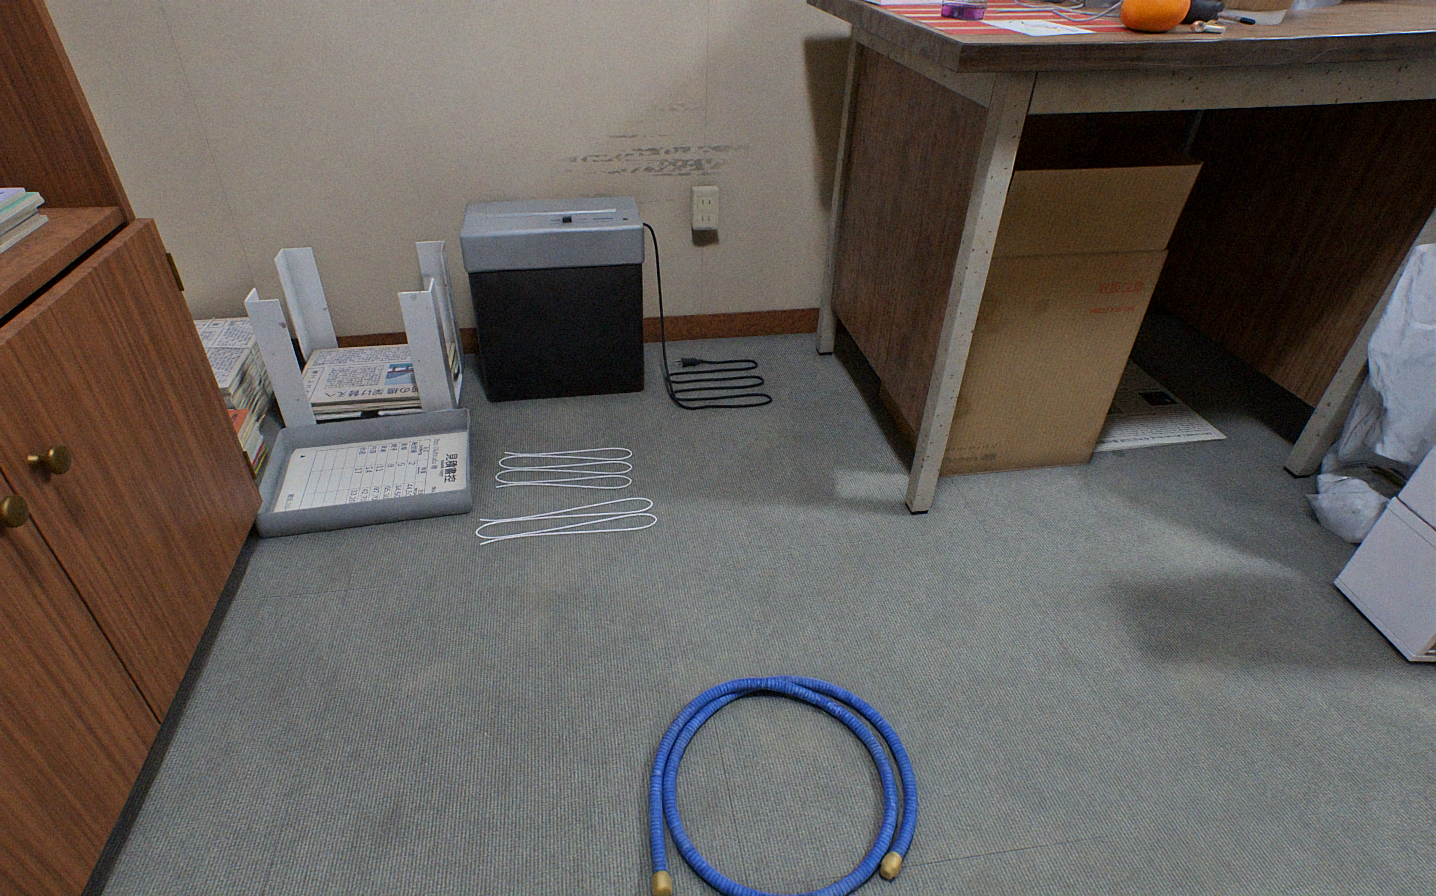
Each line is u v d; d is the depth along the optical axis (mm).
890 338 1367
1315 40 917
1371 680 1046
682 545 1248
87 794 775
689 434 1497
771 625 1115
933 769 934
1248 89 973
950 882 827
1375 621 1111
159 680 911
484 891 816
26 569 715
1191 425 1531
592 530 1275
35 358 747
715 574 1196
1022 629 1111
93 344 836
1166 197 1132
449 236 1592
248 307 1326
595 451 1450
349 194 1516
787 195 1645
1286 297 1401
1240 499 1353
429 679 1033
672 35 1439
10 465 705
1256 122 1436
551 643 1085
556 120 1494
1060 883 827
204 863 837
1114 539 1267
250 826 869
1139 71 940
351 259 1589
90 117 900
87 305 832
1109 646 1087
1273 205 1413
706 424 1525
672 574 1196
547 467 1407
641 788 911
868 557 1229
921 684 1034
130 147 1415
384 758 939
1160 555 1237
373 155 1482
